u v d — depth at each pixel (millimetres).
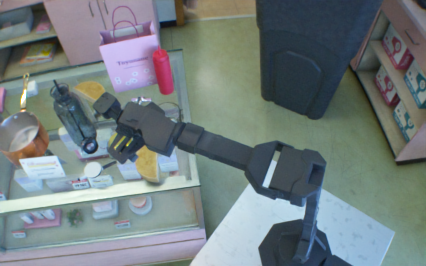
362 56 2241
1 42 2124
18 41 2117
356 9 1302
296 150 597
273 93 2226
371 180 2062
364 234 976
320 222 994
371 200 2000
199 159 2120
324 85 1884
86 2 1942
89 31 2149
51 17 1976
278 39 1730
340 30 1453
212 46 2591
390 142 2087
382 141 2198
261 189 573
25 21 2056
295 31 1601
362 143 2187
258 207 1015
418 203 1991
